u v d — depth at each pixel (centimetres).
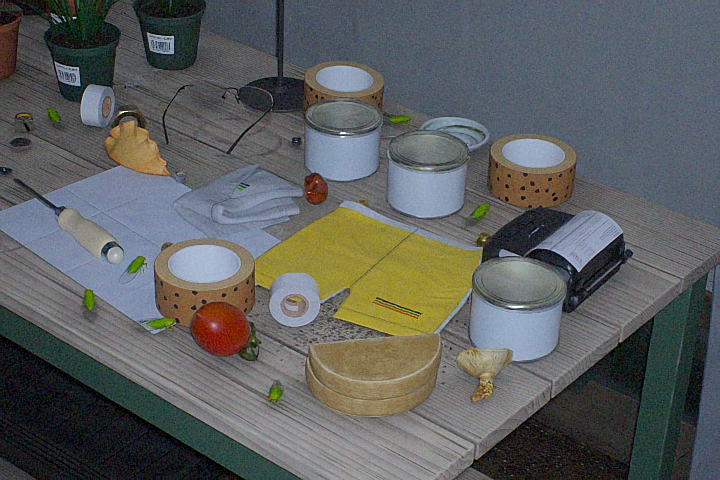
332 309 172.4
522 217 182.5
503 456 267.0
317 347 156.6
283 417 155.0
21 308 172.2
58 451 217.2
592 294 177.1
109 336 166.2
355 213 189.2
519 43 232.1
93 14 208.8
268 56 231.2
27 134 206.4
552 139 199.7
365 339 157.4
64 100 215.7
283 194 191.4
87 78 212.7
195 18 221.9
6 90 217.8
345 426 154.1
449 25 240.0
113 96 210.0
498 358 158.3
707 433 241.8
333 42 261.9
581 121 233.4
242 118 212.9
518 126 243.4
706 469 245.2
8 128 207.7
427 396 158.0
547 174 191.6
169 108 214.8
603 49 221.2
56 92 217.8
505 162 193.7
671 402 199.3
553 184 192.7
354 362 154.6
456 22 238.5
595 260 174.4
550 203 194.0
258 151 204.6
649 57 216.2
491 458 266.5
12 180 195.3
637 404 257.7
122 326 167.9
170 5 224.9
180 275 173.7
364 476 147.5
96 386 173.6
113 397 172.2
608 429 264.7
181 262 173.0
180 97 217.9
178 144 205.5
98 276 176.3
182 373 160.8
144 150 197.5
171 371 161.1
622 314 173.7
